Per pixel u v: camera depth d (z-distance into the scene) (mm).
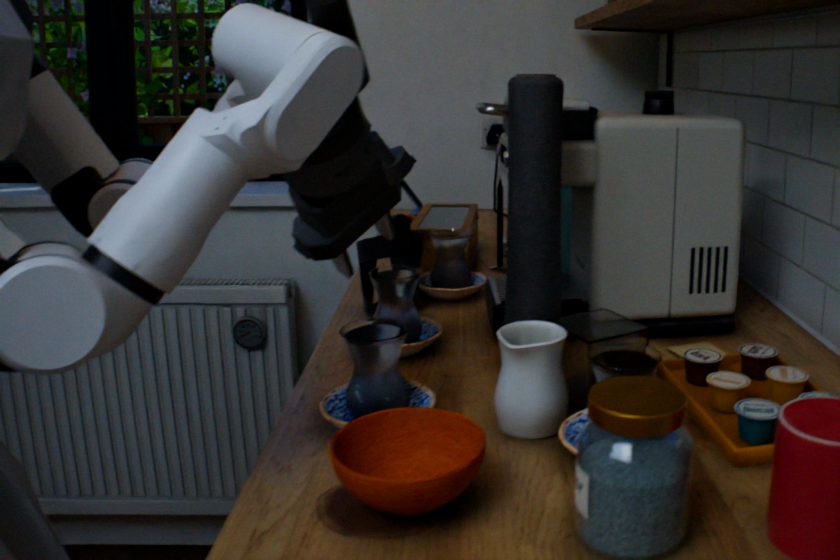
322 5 589
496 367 853
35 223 1674
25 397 1641
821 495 489
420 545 520
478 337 948
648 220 920
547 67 1777
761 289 1160
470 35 1741
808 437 492
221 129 529
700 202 928
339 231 701
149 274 505
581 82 1793
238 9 592
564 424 666
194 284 1684
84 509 1704
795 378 743
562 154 890
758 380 811
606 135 892
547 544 527
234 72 593
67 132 815
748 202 1218
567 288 989
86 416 1674
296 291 1788
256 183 1869
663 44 1751
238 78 596
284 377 1717
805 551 500
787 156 1063
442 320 1008
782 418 521
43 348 441
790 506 505
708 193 928
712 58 1394
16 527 719
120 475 1709
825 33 937
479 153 1790
